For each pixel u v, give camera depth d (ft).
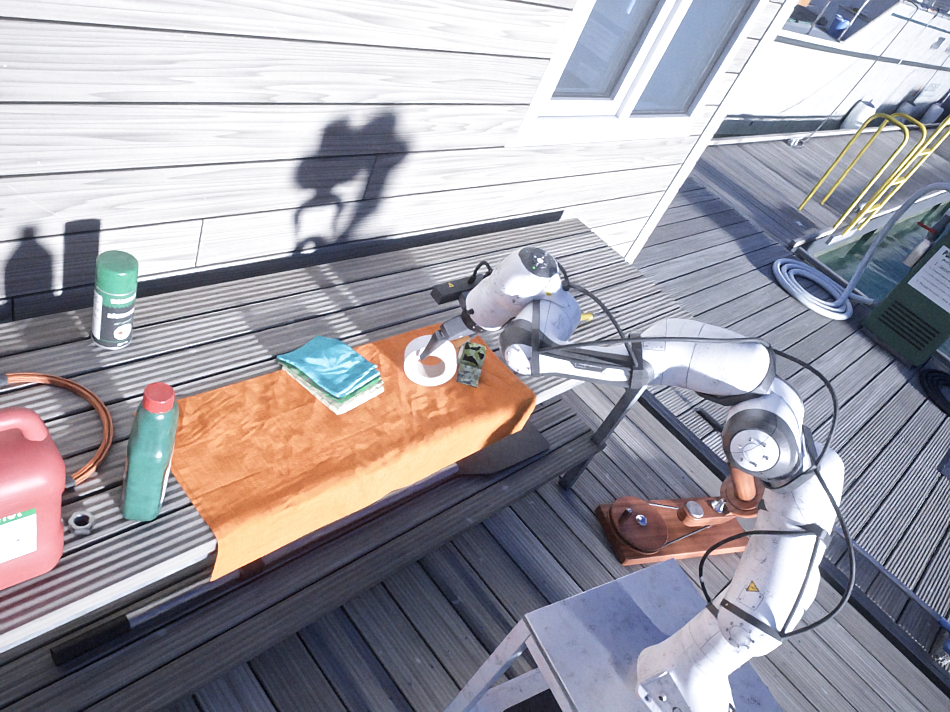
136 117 3.908
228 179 4.607
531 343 3.820
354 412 4.535
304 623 5.463
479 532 7.811
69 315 4.246
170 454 3.295
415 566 7.199
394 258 5.959
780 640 3.688
